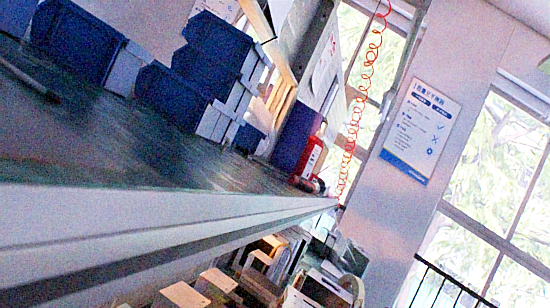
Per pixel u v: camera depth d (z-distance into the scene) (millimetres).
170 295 805
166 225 350
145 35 5621
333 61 2401
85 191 224
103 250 264
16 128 225
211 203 437
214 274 1051
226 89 982
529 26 4946
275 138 1889
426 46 5116
